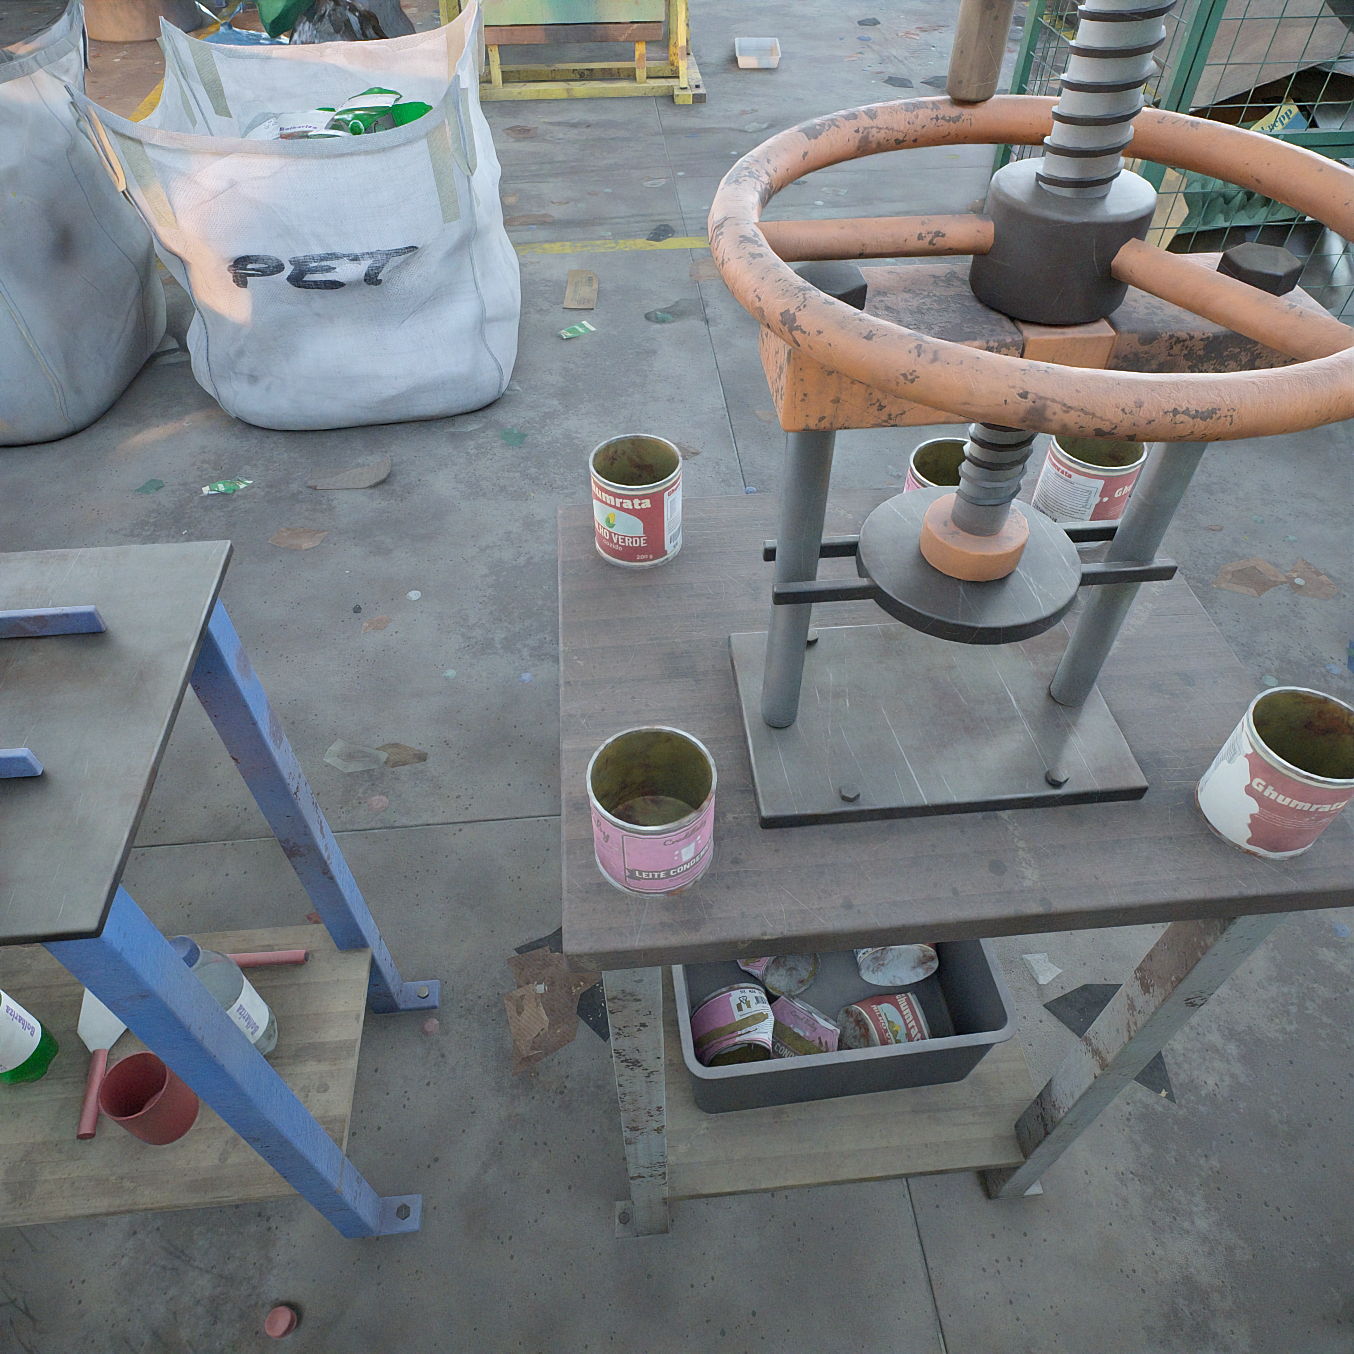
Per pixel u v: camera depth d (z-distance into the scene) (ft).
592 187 11.060
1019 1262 3.741
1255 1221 3.837
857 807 2.036
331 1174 3.286
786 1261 3.743
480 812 5.175
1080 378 1.078
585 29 12.599
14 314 6.741
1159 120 1.675
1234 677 2.360
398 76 7.858
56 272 6.993
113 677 2.272
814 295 1.215
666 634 2.463
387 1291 3.676
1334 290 8.112
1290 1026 4.376
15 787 2.055
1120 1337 3.576
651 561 2.625
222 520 6.888
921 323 1.445
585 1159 3.995
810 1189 3.917
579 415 7.817
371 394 7.255
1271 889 1.962
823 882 1.972
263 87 7.766
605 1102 4.150
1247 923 2.198
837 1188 3.920
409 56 7.763
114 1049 3.665
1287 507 6.987
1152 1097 4.163
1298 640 6.061
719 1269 3.725
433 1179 3.943
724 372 8.274
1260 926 2.217
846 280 1.441
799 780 2.083
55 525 6.850
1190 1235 3.804
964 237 1.403
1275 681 5.807
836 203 10.745
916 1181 3.937
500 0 12.266
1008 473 1.700
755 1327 3.597
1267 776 1.883
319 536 6.750
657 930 1.899
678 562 2.655
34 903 1.866
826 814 2.033
